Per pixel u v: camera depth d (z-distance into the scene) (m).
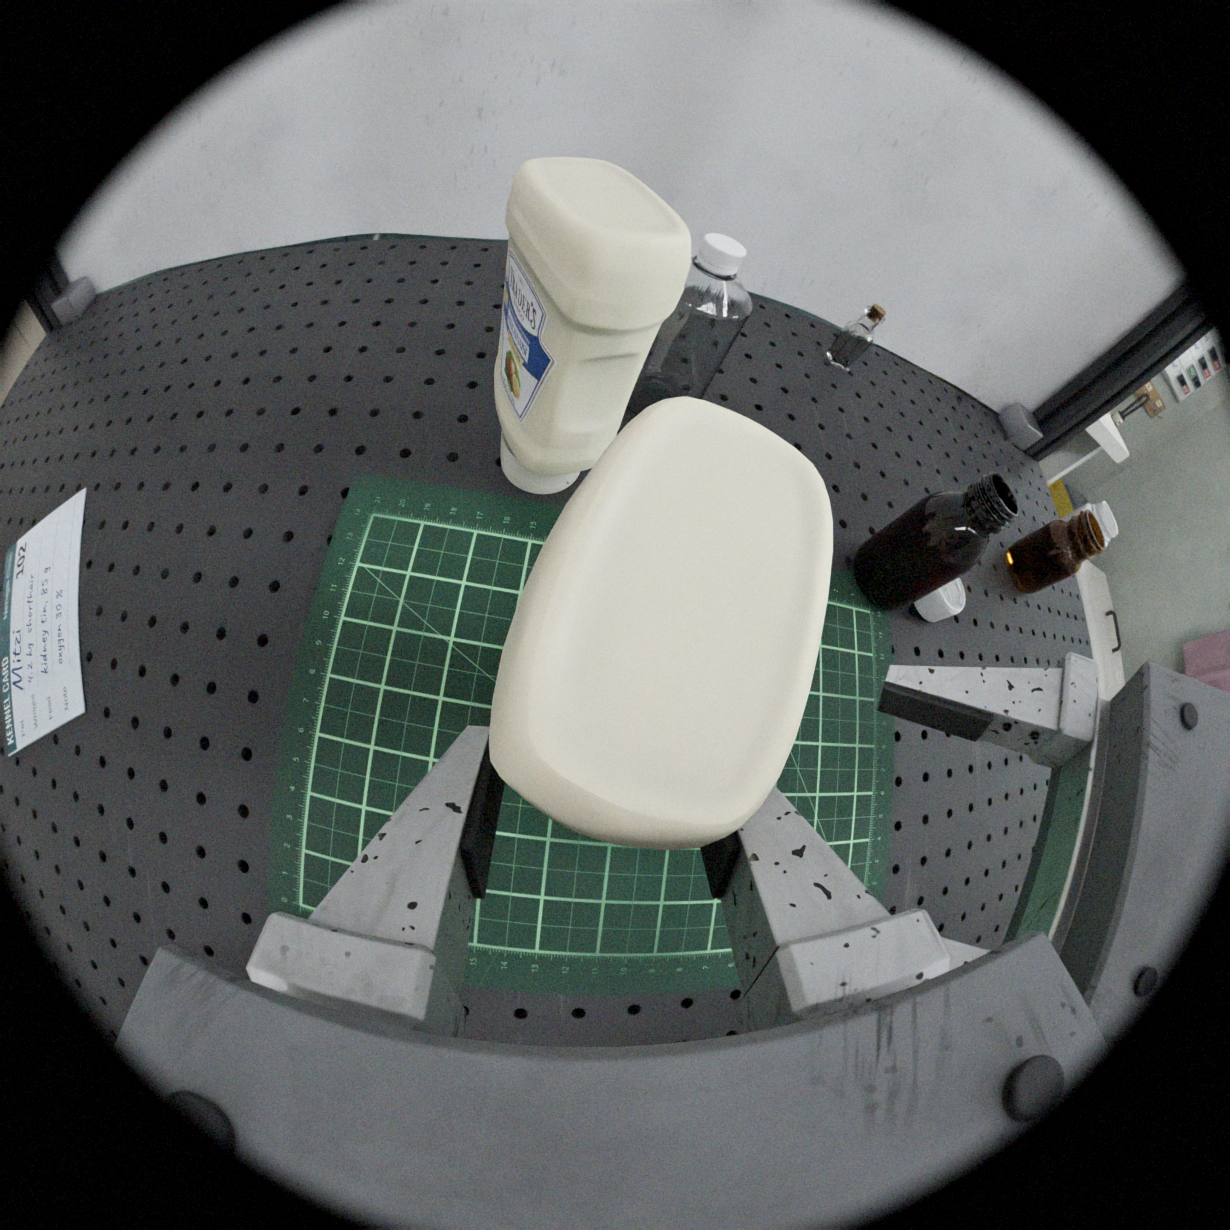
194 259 0.227
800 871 0.061
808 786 0.209
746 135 0.194
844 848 0.203
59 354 0.169
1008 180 0.154
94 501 0.162
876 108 0.148
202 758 0.151
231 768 0.154
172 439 0.187
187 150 0.121
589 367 0.135
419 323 0.247
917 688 0.104
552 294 0.108
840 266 0.292
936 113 0.132
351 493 0.202
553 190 0.095
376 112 0.165
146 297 0.208
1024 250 0.206
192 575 0.173
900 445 0.314
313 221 0.240
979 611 0.282
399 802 0.169
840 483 0.279
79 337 0.180
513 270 0.128
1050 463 0.681
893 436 0.315
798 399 0.297
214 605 0.172
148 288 0.211
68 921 0.087
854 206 0.234
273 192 0.198
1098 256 0.167
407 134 0.189
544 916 0.167
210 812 0.145
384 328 0.241
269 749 0.162
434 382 0.235
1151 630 1.038
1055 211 0.154
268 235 0.236
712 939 0.177
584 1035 0.153
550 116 0.192
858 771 0.218
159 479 0.179
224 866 0.139
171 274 0.221
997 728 0.094
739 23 0.110
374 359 0.232
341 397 0.220
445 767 0.081
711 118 0.185
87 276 0.168
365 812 0.164
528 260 0.108
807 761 0.213
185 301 0.216
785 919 0.053
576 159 0.105
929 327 0.325
